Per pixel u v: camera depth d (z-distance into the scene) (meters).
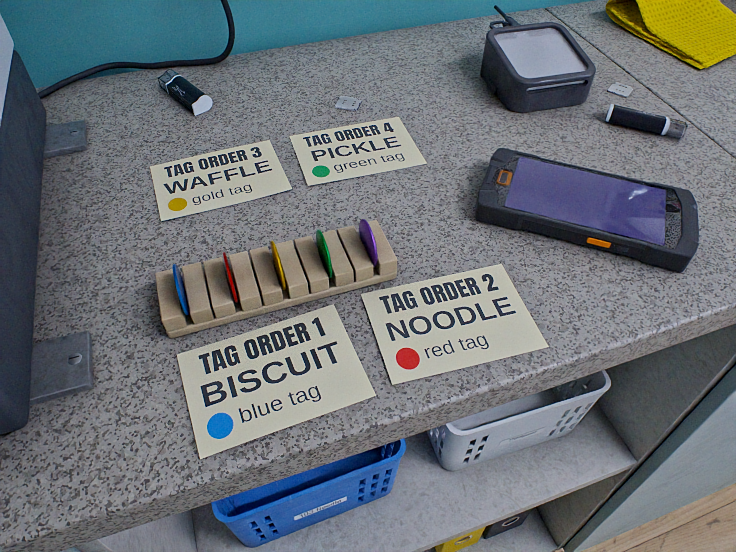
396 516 0.649
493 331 0.346
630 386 0.672
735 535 1.095
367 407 0.311
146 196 0.427
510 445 0.677
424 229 0.406
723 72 0.566
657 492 0.810
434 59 0.573
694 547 1.080
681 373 0.584
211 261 0.356
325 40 0.599
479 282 0.372
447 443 0.627
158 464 0.288
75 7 0.507
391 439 0.324
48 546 0.276
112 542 0.357
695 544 1.084
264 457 0.292
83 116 0.499
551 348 0.339
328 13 0.594
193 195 0.427
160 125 0.490
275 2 0.566
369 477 0.588
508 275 0.378
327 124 0.493
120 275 0.374
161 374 0.324
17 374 0.292
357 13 0.605
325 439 0.299
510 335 0.344
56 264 0.380
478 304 0.360
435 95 0.527
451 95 0.527
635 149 0.475
